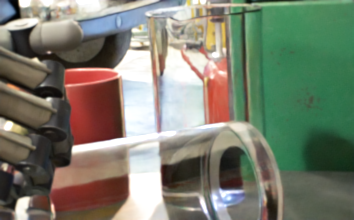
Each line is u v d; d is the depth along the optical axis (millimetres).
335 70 775
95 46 6765
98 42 6751
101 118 689
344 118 782
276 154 806
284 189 718
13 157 422
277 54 788
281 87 793
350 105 778
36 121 433
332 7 765
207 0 2968
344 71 773
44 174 444
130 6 5176
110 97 693
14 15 4983
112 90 695
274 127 802
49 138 443
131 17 5237
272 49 788
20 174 461
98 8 4803
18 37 450
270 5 781
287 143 801
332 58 774
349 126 782
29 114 430
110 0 4921
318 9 769
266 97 798
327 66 777
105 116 691
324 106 785
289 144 801
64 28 449
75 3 4704
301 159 801
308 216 649
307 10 772
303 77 785
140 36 8511
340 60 772
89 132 685
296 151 800
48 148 432
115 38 6678
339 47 770
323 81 780
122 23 5122
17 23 456
